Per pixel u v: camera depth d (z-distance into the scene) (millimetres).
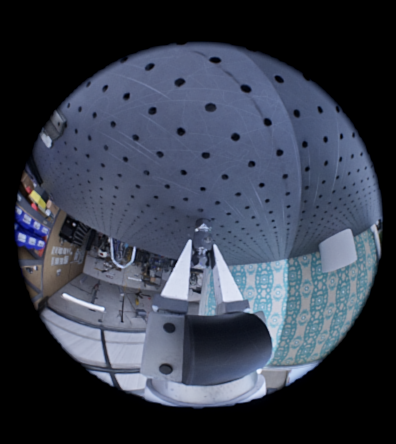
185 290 71
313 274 267
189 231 190
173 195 107
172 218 153
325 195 58
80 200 120
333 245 125
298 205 88
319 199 67
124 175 82
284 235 164
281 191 79
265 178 72
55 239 731
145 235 248
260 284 463
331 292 132
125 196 112
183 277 82
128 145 54
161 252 446
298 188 69
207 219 142
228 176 79
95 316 942
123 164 70
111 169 72
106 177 81
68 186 79
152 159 68
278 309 316
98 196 111
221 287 81
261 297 420
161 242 288
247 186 84
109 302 2033
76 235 1364
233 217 133
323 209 77
